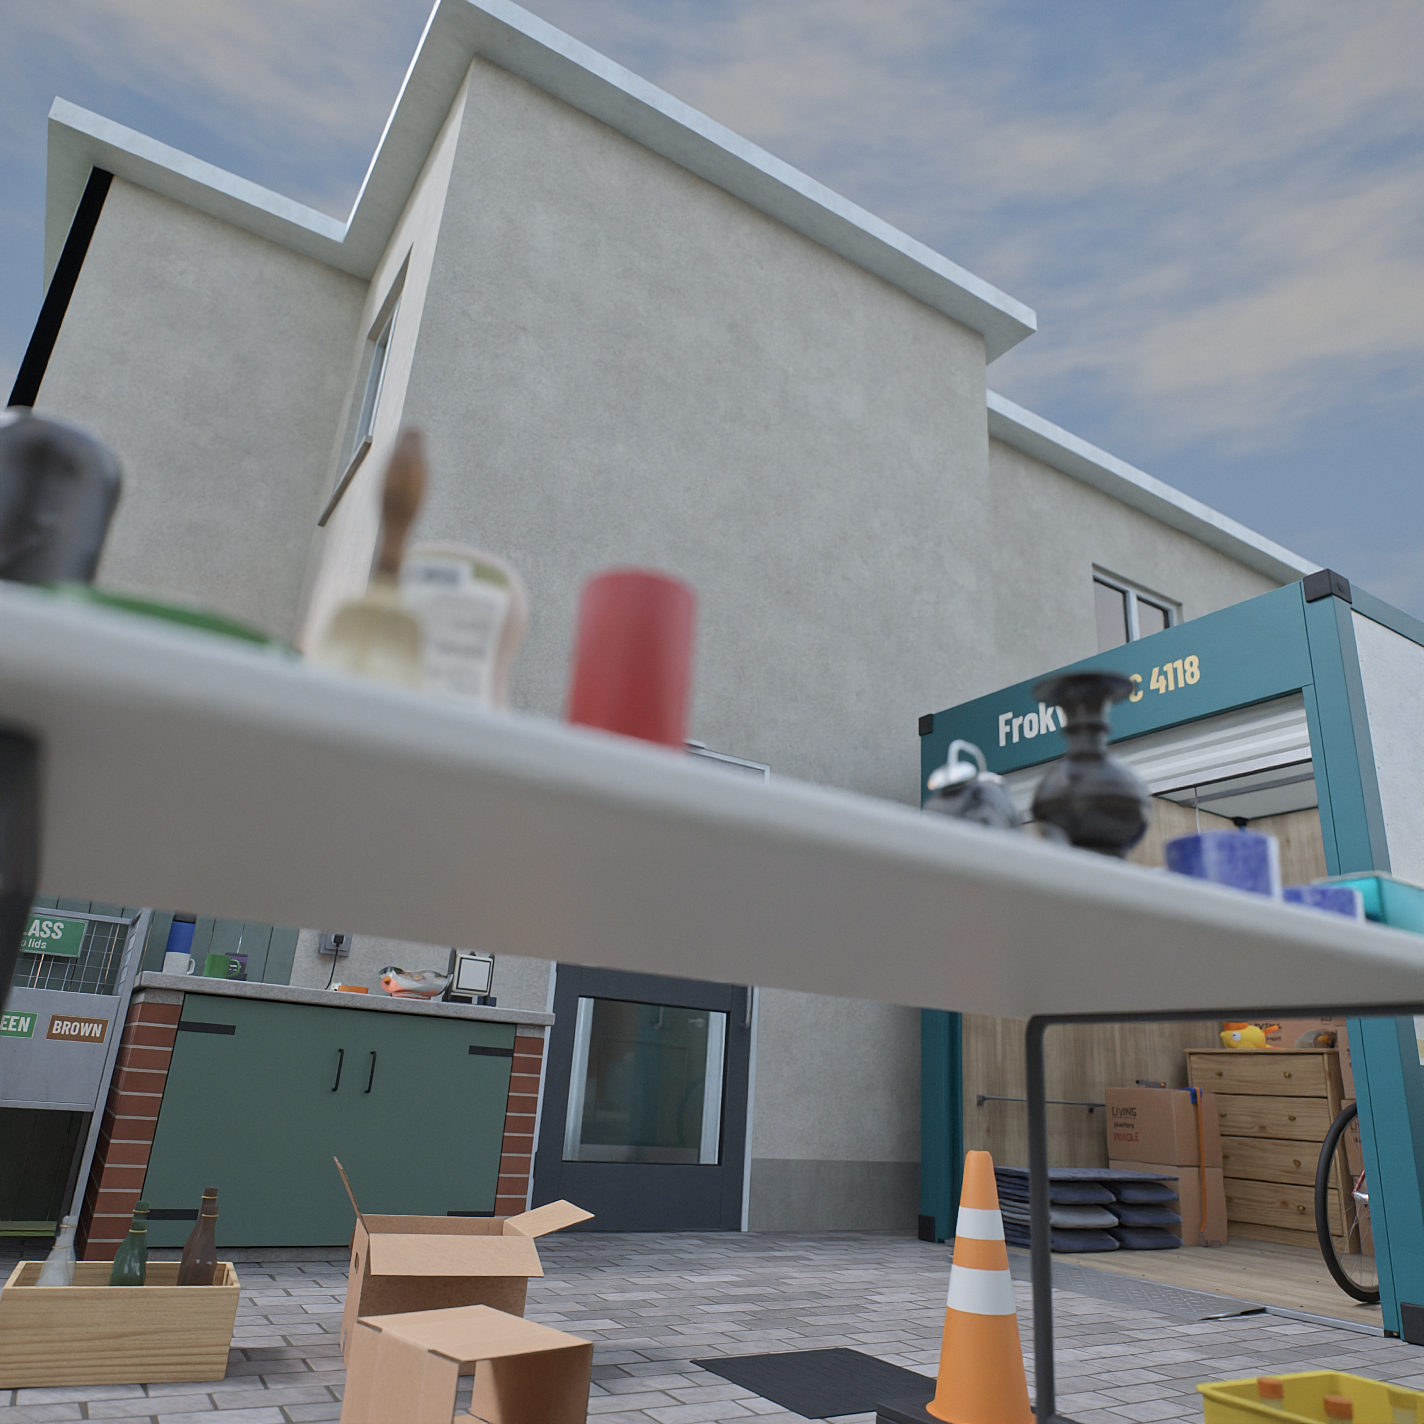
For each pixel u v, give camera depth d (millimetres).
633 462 5305
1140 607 9008
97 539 709
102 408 5963
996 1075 5053
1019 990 1137
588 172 5652
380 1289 2085
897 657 5962
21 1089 2870
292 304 6762
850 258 6654
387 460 531
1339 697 3603
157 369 6188
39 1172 3293
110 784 509
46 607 381
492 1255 2119
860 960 973
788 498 5824
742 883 647
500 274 5162
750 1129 4690
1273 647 3859
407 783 471
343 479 5576
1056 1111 5205
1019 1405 1806
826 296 6446
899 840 573
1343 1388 1500
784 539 5727
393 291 6115
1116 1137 5187
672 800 503
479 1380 1856
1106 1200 4494
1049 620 8107
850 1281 3478
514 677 4638
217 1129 3108
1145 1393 2290
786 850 551
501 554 4762
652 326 5612
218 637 543
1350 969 840
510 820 526
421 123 5889
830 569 5857
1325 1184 3416
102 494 712
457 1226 2436
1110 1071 5487
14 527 662
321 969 3898
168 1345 1921
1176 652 4218
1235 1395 1418
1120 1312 3212
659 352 5591
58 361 5898
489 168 5296
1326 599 3726
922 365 6782
